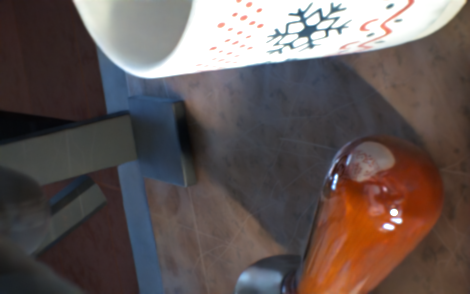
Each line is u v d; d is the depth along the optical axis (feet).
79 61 6.801
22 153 1.588
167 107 1.561
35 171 1.602
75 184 1.798
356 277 1.118
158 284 1.872
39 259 8.394
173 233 1.698
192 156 1.576
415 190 1.053
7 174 0.396
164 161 1.612
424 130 1.130
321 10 0.921
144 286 1.925
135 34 1.040
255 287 1.212
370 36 0.999
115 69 1.808
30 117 1.724
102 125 1.654
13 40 7.718
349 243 1.085
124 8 1.061
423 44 1.098
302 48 0.973
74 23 6.727
